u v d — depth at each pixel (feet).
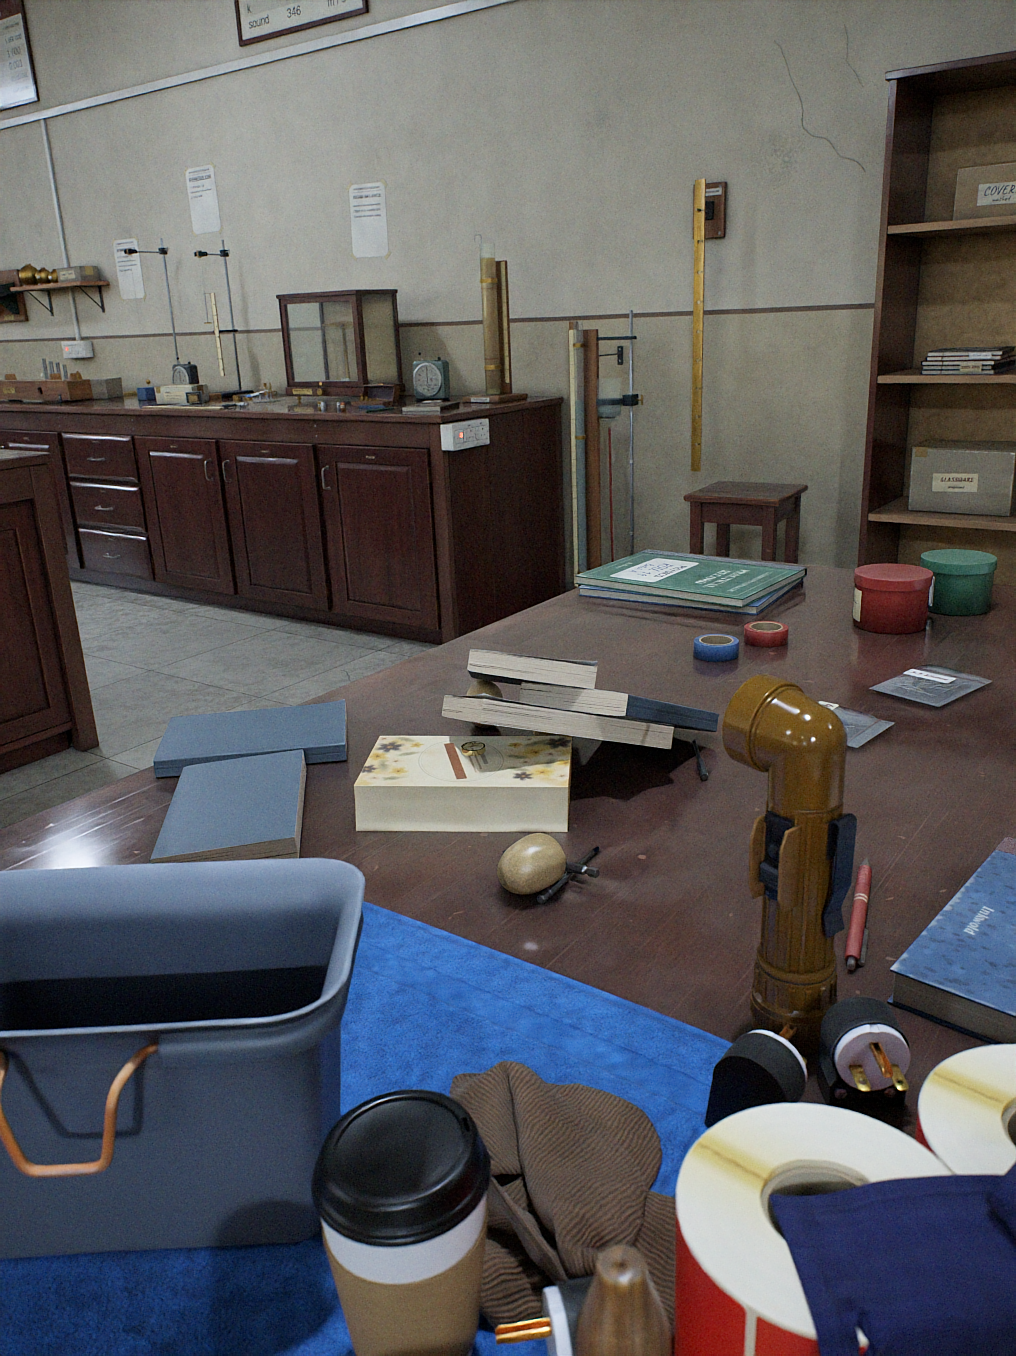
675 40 11.922
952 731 3.345
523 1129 1.670
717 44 11.670
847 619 4.569
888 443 11.108
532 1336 1.268
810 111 11.308
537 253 13.708
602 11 12.315
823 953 1.886
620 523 14.128
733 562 5.300
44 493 9.718
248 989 1.741
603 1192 1.521
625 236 12.935
